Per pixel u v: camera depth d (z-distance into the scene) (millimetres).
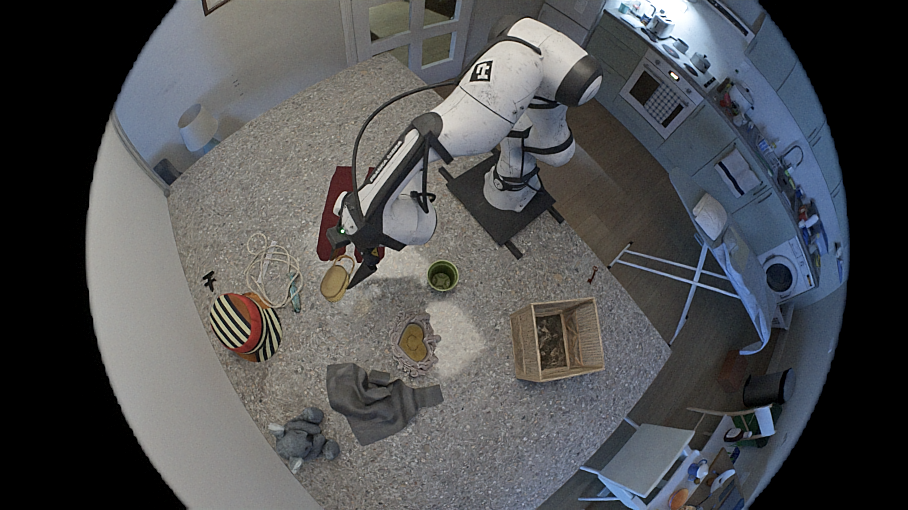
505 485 782
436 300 964
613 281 1074
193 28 730
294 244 957
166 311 611
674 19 1832
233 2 812
